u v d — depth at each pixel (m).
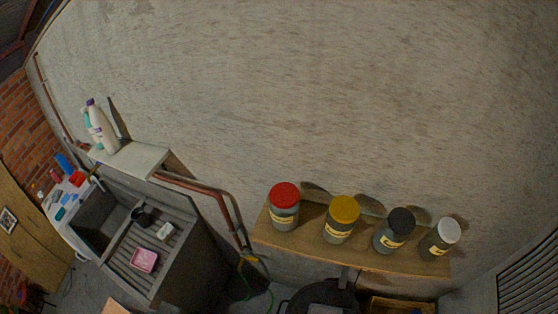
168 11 0.337
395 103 0.351
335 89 0.377
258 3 0.297
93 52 0.465
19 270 0.778
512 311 0.329
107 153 0.703
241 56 0.385
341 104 0.395
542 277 0.249
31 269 0.895
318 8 0.279
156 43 0.404
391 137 0.404
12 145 0.805
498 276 0.537
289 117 0.457
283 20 0.311
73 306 1.117
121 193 1.185
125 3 0.326
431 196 0.469
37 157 1.150
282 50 0.353
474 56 0.221
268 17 0.313
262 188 0.677
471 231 0.497
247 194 0.731
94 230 1.149
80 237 0.894
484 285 0.615
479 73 0.234
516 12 0.111
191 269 1.011
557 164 0.202
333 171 0.528
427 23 0.228
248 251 1.143
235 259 1.411
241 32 0.347
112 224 1.241
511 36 0.149
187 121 0.568
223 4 0.310
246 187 0.703
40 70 0.654
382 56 0.301
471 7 0.166
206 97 0.486
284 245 0.549
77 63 0.523
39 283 0.948
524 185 0.306
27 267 0.848
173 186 0.904
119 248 0.879
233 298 1.436
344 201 0.489
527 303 0.264
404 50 0.278
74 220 0.970
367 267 0.490
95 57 0.480
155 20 0.357
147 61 0.450
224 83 0.443
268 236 0.569
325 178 0.554
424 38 0.248
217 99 0.481
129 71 0.491
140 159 0.663
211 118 0.531
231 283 1.539
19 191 0.894
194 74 0.446
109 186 1.221
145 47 0.418
